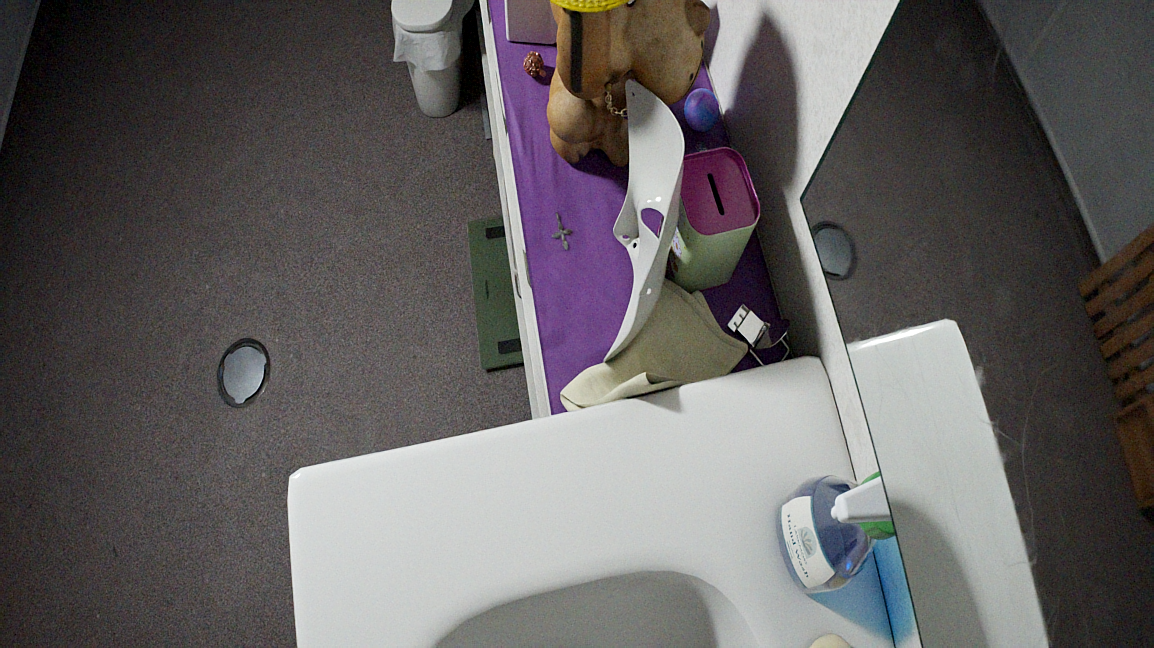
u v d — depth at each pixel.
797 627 0.432
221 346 1.351
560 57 0.482
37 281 1.374
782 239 0.552
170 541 1.199
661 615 0.504
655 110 0.498
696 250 0.511
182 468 1.253
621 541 0.448
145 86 1.584
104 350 1.327
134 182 1.481
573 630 0.504
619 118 0.579
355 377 1.343
